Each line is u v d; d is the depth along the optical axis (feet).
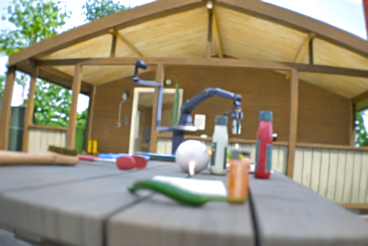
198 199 1.223
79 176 1.894
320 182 12.567
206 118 21.510
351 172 12.325
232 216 1.101
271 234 0.866
